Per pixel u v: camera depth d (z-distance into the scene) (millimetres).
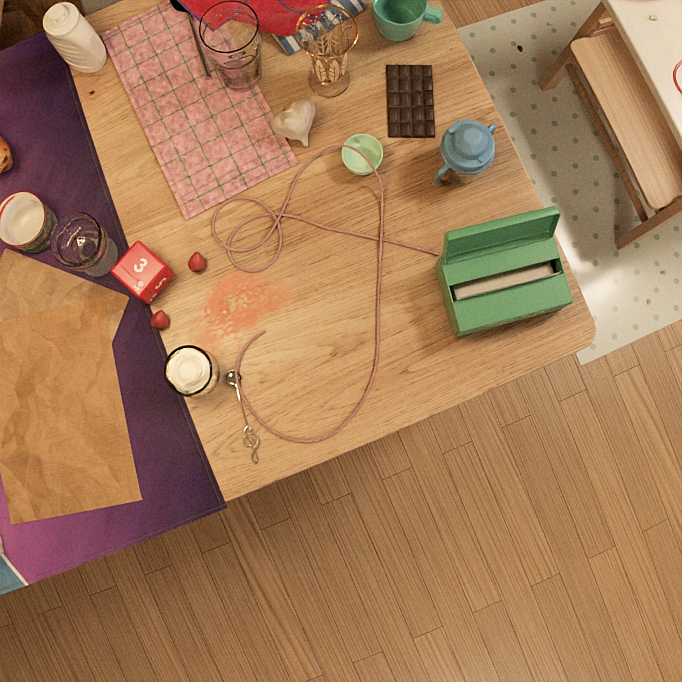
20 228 1104
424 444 1774
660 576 1737
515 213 1117
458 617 1728
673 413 1782
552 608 1729
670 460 1769
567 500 1759
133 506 1068
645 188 1554
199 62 1140
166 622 1724
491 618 1727
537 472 1766
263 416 1084
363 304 1102
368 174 1123
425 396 1087
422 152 1128
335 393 1087
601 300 1810
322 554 1745
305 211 1117
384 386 1089
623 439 1775
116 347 1093
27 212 1105
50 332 1093
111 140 1130
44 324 1095
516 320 1089
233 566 1741
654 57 1137
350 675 1712
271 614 1728
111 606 1728
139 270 1045
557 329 1098
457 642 1721
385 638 1722
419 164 1125
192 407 1085
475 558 1744
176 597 1732
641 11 1146
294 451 1078
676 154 1564
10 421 1078
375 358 1090
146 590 1733
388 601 1732
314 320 1099
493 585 1736
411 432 1777
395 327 1098
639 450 1772
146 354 1092
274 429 1082
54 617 1723
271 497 1759
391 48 1147
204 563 1741
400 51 1147
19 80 1142
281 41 1135
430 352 1094
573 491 1761
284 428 1082
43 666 1708
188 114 1130
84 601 1729
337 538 1749
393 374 1091
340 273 1107
